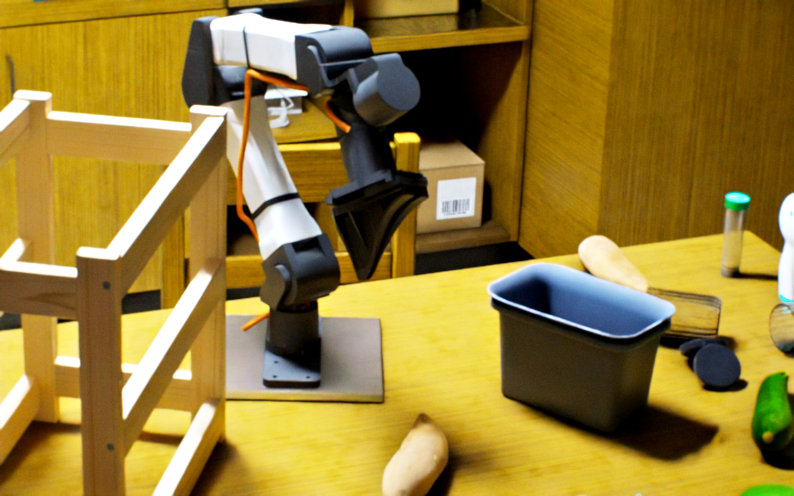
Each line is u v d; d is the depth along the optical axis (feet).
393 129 15.821
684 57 13.976
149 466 7.484
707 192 14.481
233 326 8.556
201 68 8.180
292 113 14.700
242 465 7.523
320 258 8.103
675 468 7.622
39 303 6.042
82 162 13.658
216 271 7.311
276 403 8.001
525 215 15.239
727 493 7.454
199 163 6.889
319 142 14.873
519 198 15.244
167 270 10.286
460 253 15.412
